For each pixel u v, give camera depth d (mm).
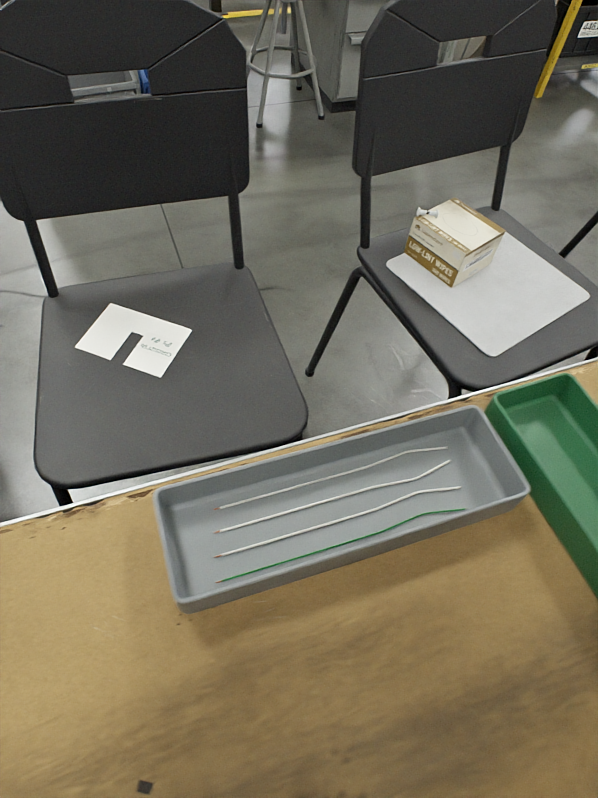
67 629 350
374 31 772
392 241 1055
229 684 336
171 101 767
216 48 732
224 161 853
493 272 1011
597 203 1990
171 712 325
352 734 323
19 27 655
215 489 401
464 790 308
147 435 772
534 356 896
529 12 863
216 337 887
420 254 998
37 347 1455
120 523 395
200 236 1759
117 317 900
